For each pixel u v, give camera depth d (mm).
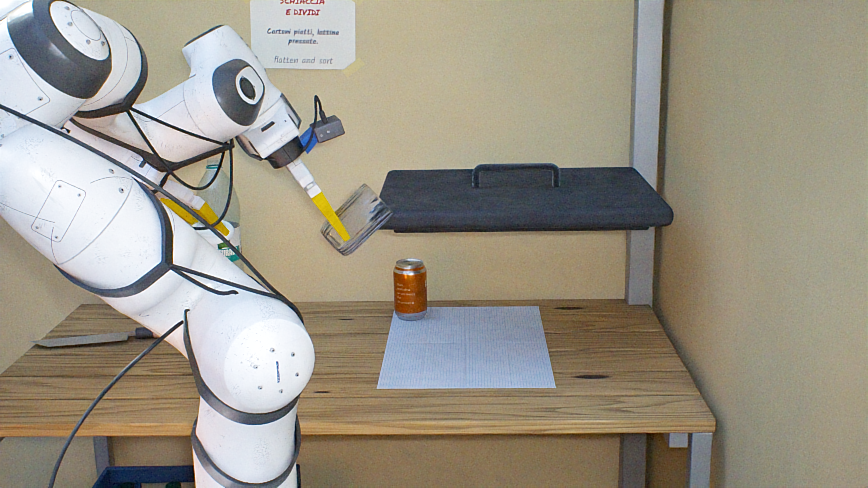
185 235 974
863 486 1012
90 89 936
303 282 2131
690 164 1760
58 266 943
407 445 2225
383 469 2242
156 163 1341
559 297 2127
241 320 957
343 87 2021
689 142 1766
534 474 2237
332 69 2012
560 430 1524
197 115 1295
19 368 1767
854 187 1026
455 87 2016
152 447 2241
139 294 949
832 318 1092
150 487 2267
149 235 939
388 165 2061
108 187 917
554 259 2105
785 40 1239
